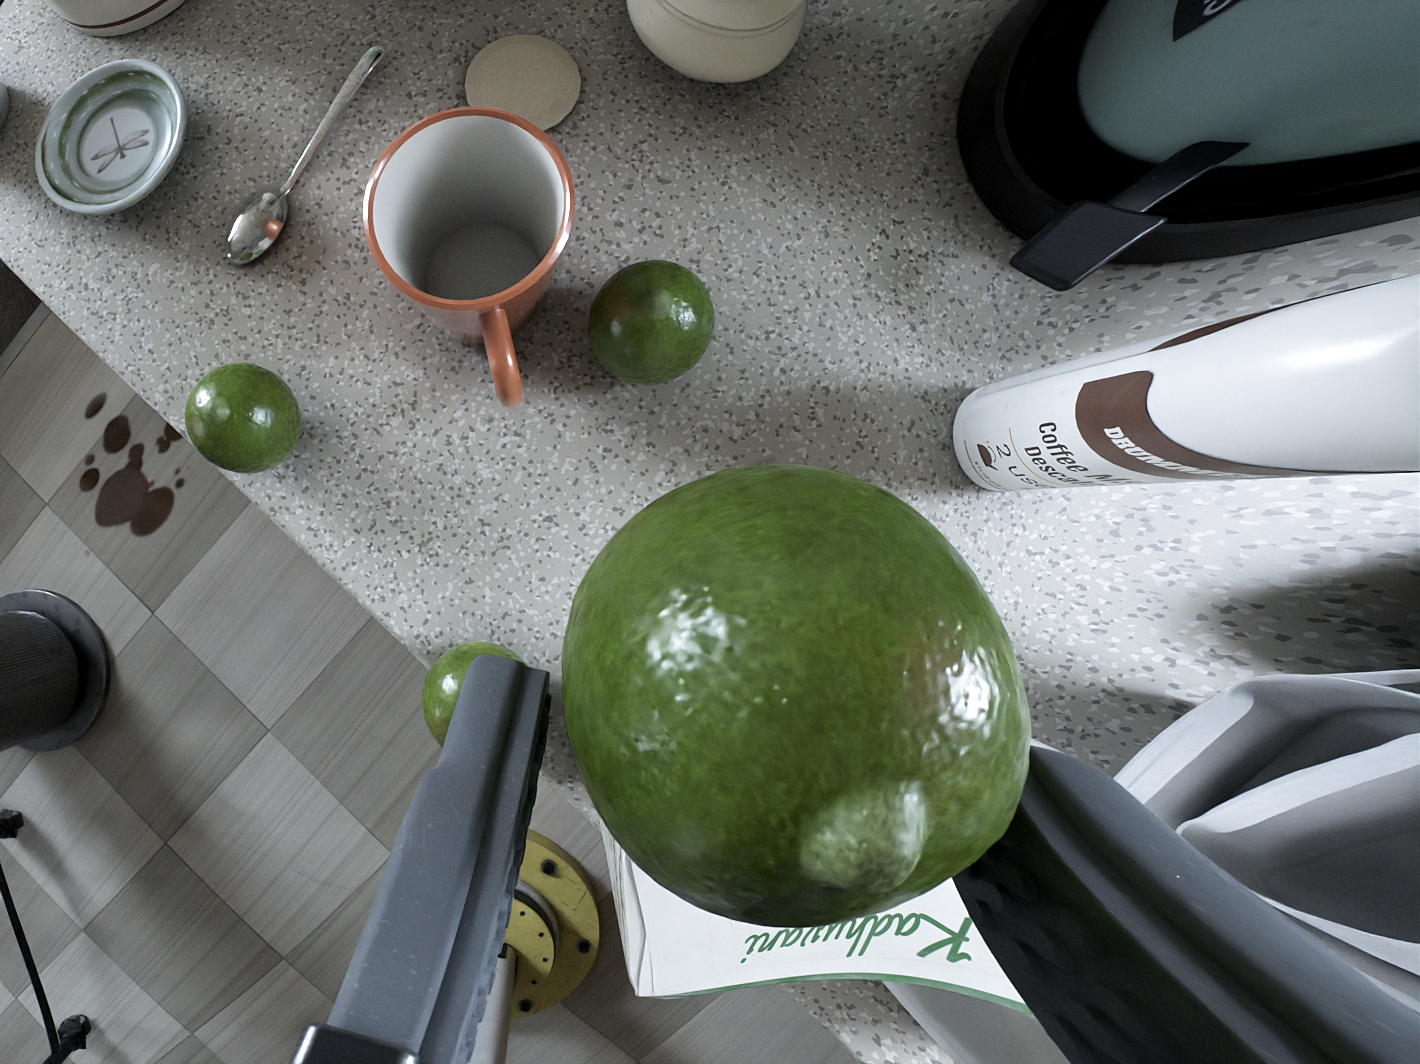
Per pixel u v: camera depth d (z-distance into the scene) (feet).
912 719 0.199
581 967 3.905
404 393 1.280
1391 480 1.036
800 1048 3.800
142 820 4.567
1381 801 0.868
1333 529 1.039
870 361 1.140
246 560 4.477
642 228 1.212
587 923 3.908
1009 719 0.208
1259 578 1.043
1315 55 0.904
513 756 0.285
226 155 1.351
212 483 4.530
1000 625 0.226
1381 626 1.034
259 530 4.466
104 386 4.677
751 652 0.222
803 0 0.965
